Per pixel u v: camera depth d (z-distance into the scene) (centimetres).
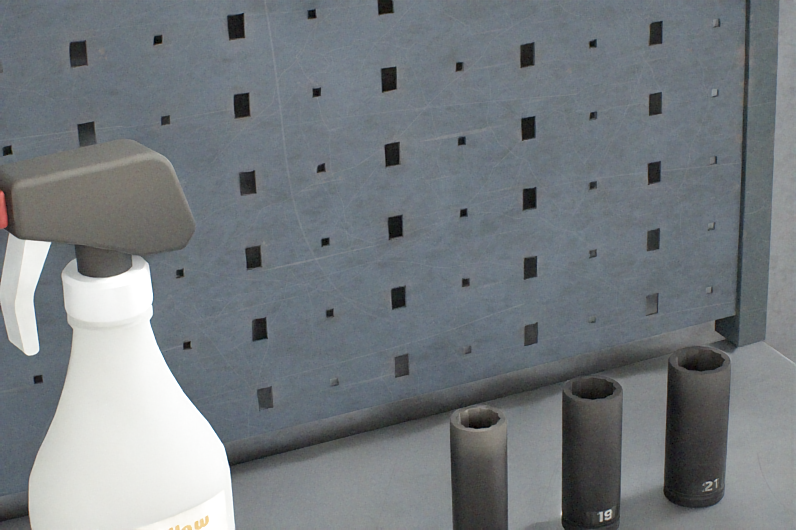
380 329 94.7
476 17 90.2
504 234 95.7
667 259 100.8
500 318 97.6
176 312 89.4
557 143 94.9
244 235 89.4
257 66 86.3
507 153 93.9
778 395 99.4
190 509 73.2
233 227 89.0
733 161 100.2
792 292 114.0
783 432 95.6
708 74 97.3
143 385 71.2
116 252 69.3
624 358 110.2
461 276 95.5
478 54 91.0
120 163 68.0
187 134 86.1
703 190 100.1
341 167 90.2
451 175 93.0
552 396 100.6
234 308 90.7
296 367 93.4
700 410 86.9
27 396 87.7
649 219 99.3
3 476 88.8
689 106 97.6
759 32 97.2
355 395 95.6
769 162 100.8
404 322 95.1
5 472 88.7
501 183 94.4
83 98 83.3
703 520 88.2
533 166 94.8
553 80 93.4
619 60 94.6
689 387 86.5
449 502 90.9
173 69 84.6
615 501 86.9
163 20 83.5
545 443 95.9
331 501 91.5
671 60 96.0
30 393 87.7
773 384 100.6
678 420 87.6
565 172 95.8
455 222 94.1
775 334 114.7
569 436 85.5
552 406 99.5
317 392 94.5
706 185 100.0
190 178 87.0
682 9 95.1
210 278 89.5
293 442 102.6
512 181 94.7
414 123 91.0
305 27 86.6
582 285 99.0
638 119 96.5
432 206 93.2
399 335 95.3
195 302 89.6
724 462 89.0
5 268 68.4
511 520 89.1
